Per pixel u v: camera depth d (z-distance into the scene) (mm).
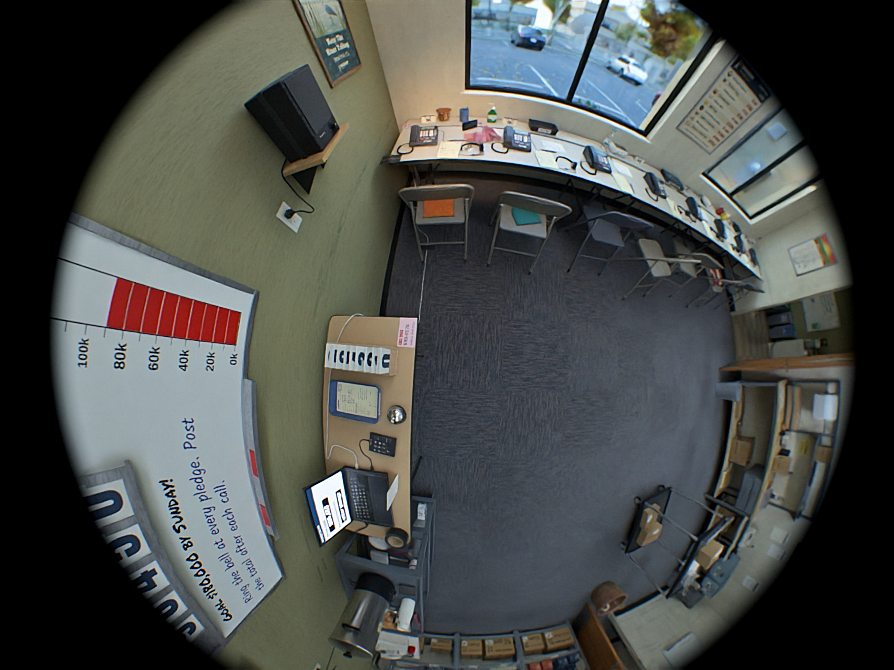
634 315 1501
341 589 527
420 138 928
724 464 950
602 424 1379
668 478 1212
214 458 239
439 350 1514
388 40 386
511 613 1016
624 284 1547
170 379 165
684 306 1492
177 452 146
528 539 1238
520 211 1191
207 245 236
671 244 1613
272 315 502
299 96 202
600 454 1338
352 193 841
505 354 1495
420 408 1457
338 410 743
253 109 164
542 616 960
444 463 1390
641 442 1321
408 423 737
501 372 1477
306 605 272
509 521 1284
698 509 1030
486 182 1745
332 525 532
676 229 1563
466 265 1605
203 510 152
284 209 455
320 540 450
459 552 1240
